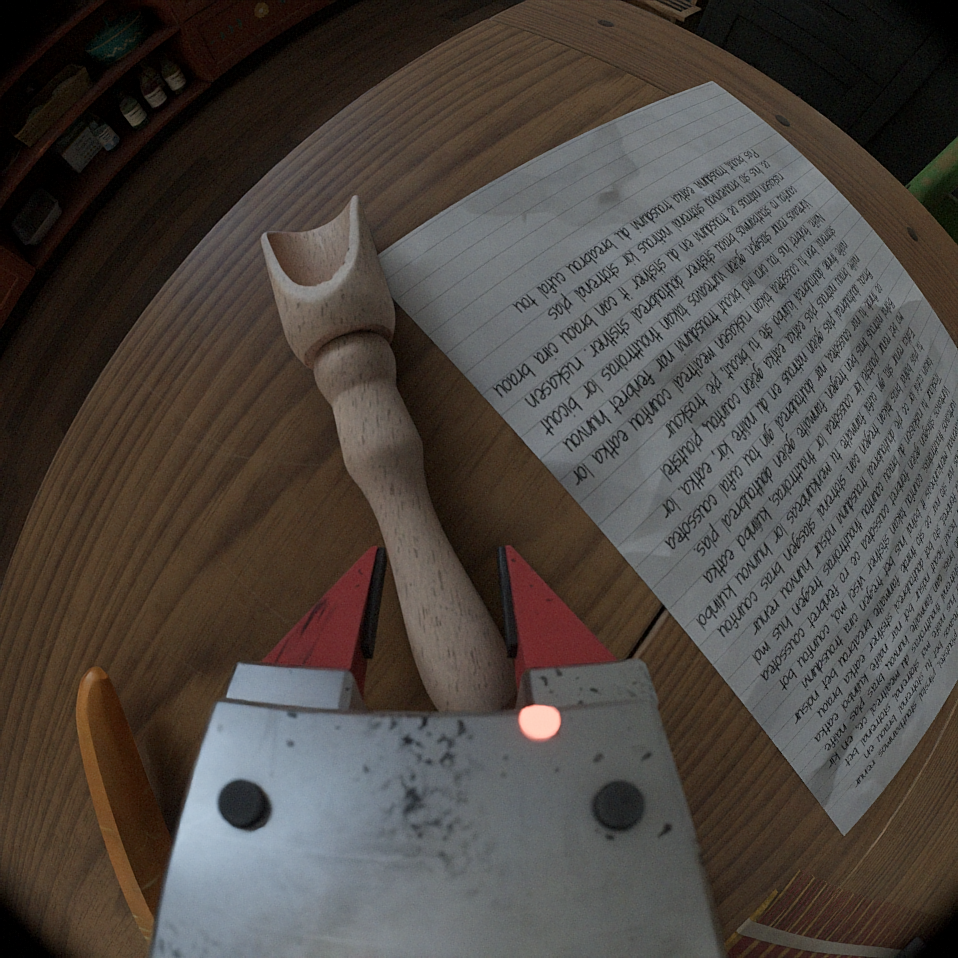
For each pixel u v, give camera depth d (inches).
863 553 4.74
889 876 3.95
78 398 34.98
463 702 3.67
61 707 4.27
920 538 4.77
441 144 5.40
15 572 4.51
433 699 3.85
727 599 4.66
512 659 4.57
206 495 4.73
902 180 27.74
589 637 3.35
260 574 4.63
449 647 3.72
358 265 3.96
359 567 4.06
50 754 4.14
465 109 5.52
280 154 38.72
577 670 2.97
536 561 4.70
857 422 4.97
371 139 5.41
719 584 4.68
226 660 4.49
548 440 4.85
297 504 4.74
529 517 4.76
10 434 34.37
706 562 4.71
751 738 4.44
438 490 4.78
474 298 5.06
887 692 4.48
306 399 4.89
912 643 4.57
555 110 5.54
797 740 4.41
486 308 5.04
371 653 3.45
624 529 4.75
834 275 5.27
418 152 5.38
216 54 33.94
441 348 4.97
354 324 3.91
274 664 2.89
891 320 5.22
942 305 5.35
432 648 3.75
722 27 27.04
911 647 4.56
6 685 4.24
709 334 5.06
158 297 5.06
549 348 4.99
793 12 20.58
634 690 2.81
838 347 5.10
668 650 4.59
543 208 5.25
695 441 4.88
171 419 4.84
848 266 5.31
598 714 2.02
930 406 5.05
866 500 4.83
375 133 5.43
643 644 4.63
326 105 39.81
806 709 4.47
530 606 3.68
